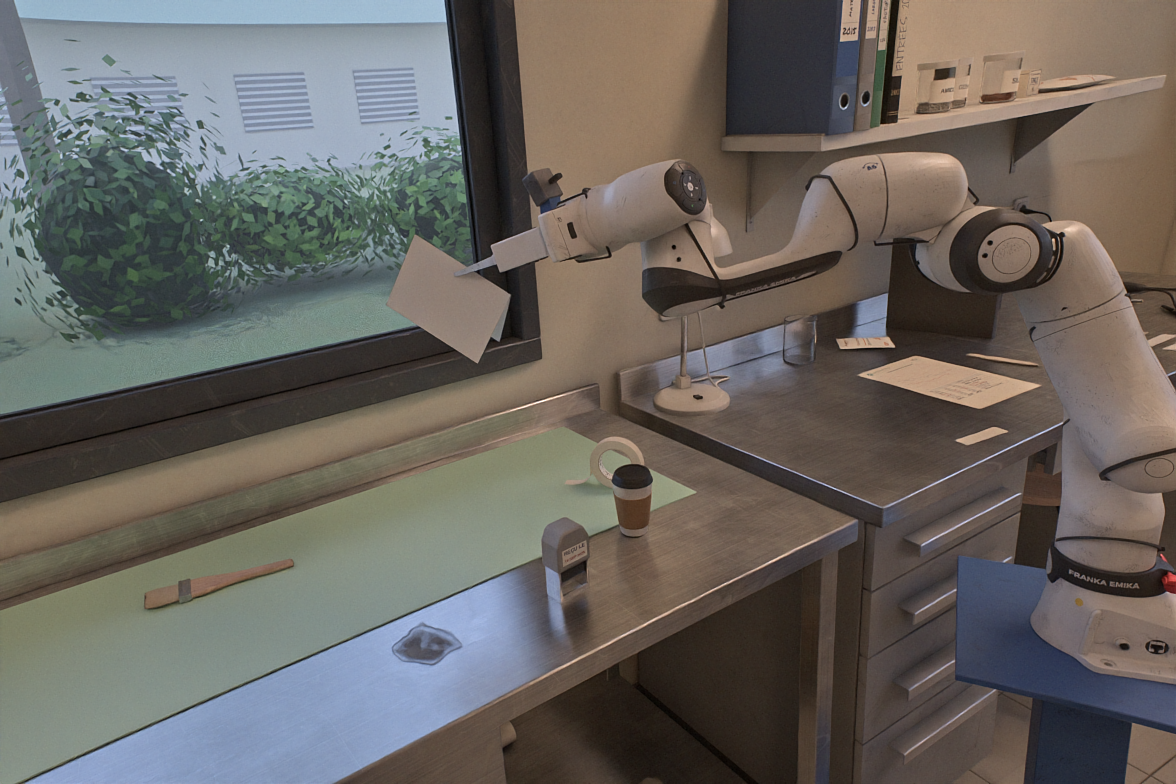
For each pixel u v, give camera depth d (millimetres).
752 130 1836
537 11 1571
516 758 1857
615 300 1855
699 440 1716
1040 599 1304
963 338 2164
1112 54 2692
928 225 1090
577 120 1679
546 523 1392
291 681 1068
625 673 2204
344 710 1010
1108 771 1303
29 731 1026
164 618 1220
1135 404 1079
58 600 1290
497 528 1388
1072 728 1300
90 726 1022
